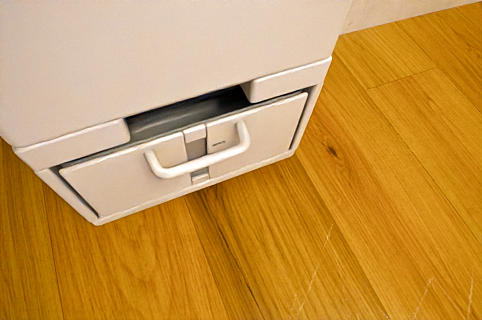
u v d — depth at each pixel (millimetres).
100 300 401
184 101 323
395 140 550
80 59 201
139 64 225
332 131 551
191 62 243
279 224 464
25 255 421
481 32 719
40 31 175
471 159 540
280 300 414
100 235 441
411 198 497
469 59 669
